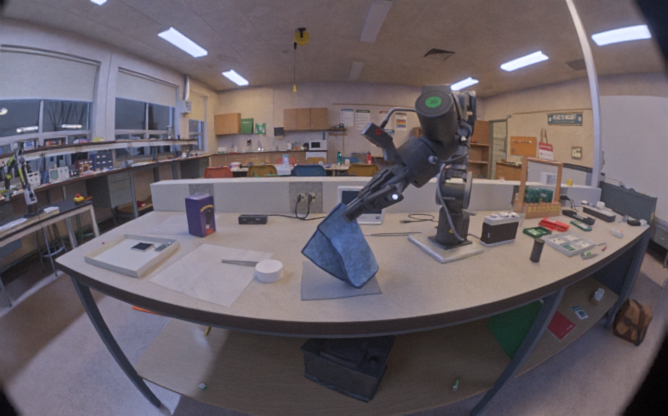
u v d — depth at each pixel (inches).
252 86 247.20
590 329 21.34
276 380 24.56
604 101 30.47
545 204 25.81
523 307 22.16
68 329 26.55
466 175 19.22
